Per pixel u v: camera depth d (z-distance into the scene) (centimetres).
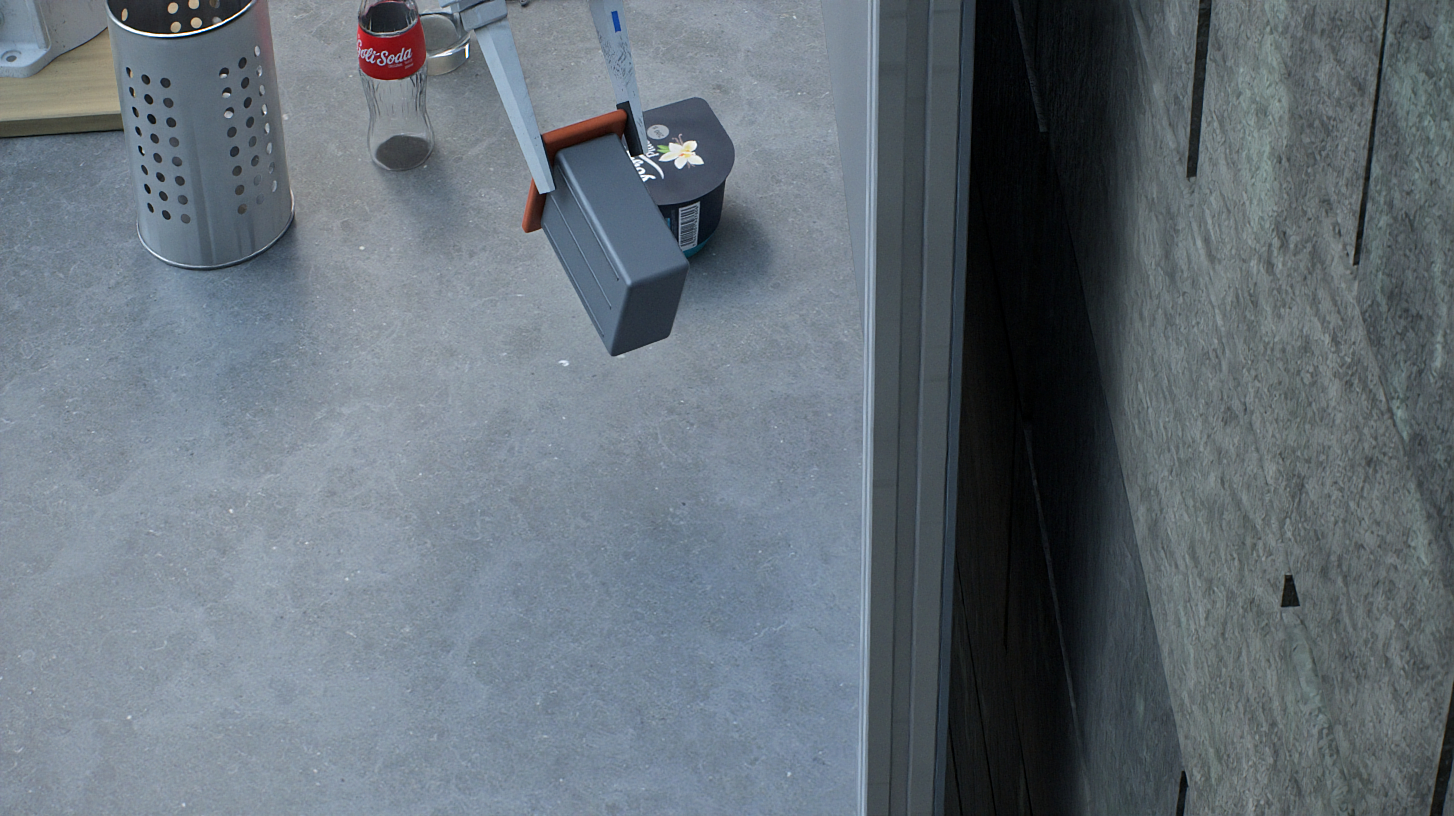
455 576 179.5
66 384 193.8
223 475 186.8
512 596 178.1
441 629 176.1
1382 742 88.6
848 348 194.8
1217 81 110.8
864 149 187.1
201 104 194.8
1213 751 116.5
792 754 168.1
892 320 135.8
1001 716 192.0
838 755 167.9
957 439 140.3
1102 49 137.4
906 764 154.7
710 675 172.9
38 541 182.5
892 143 129.9
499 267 202.0
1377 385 87.9
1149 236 126.8
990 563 193.1
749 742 168.8
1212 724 116.6
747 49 221.1
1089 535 148.1
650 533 182.0
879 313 135.6
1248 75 105.0
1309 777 97.5
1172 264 121.5
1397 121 82.8
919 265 135.2
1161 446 126.1
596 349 195.3
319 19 225.6
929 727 151.8
